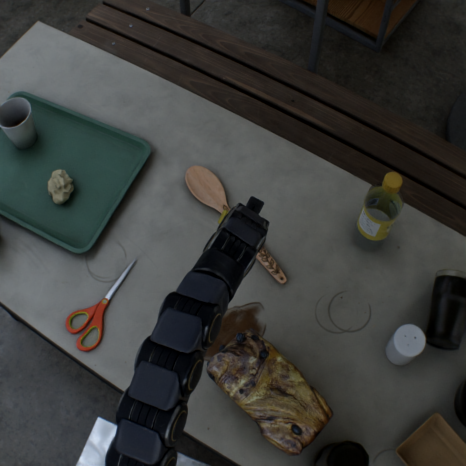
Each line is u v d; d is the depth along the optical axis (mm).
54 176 1174
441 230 1160
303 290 1108
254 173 1215
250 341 938
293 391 891
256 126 1265
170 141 1249
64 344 1060
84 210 1175
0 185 1201
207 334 631
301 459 972
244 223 761
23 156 1231
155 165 1224
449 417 998
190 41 1766
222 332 1072
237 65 1702
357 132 1602
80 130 1259
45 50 1369
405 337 995
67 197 1167
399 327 1006
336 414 1007
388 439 984
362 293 1104
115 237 1154
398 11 2294
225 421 1003
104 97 1302
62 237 1146
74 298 1099
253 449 981
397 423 997
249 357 912
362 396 1020
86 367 1044
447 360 1045
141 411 594
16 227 1163
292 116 1640
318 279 1117
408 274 1120
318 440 987
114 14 1801
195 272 677
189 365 602
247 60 1711
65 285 1110
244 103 1642
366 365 1045
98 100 1298
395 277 1118
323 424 895
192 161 1228
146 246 1146
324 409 901
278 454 977
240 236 733
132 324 1079
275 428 874
